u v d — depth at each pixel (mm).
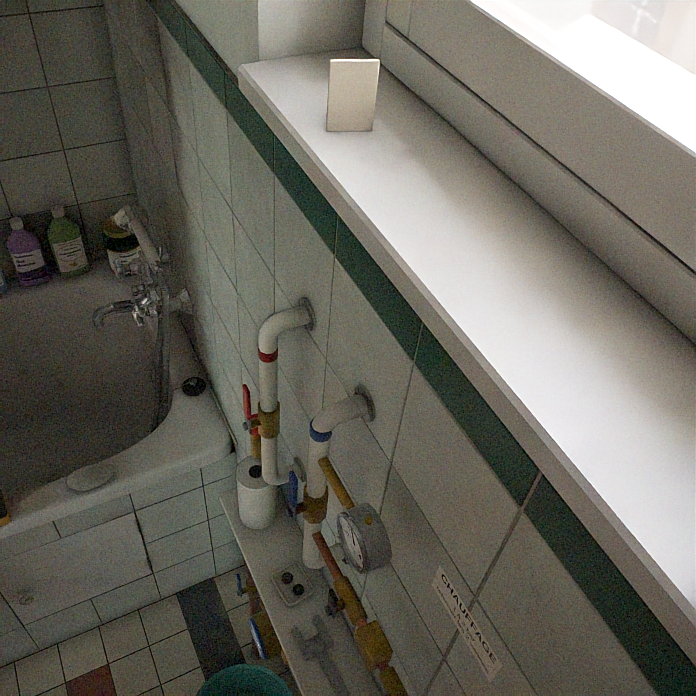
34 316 1732
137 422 1900
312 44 723
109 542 1475
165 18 969
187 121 1025
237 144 833
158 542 1567
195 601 1769
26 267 1653
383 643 727
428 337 530
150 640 1695
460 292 481
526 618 517
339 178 568
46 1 1332
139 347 1778
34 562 1400
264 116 669
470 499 544
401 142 615
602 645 437
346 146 604
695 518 368
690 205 434
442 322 469
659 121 446
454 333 458
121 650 1674
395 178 574
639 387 431
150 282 1450
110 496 1345
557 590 467
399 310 562
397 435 644
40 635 1613
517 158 570
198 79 906
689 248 444
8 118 1450
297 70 698
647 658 399
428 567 666
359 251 600
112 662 1655
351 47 747
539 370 435
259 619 1219
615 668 431
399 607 780
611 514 368
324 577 1069
